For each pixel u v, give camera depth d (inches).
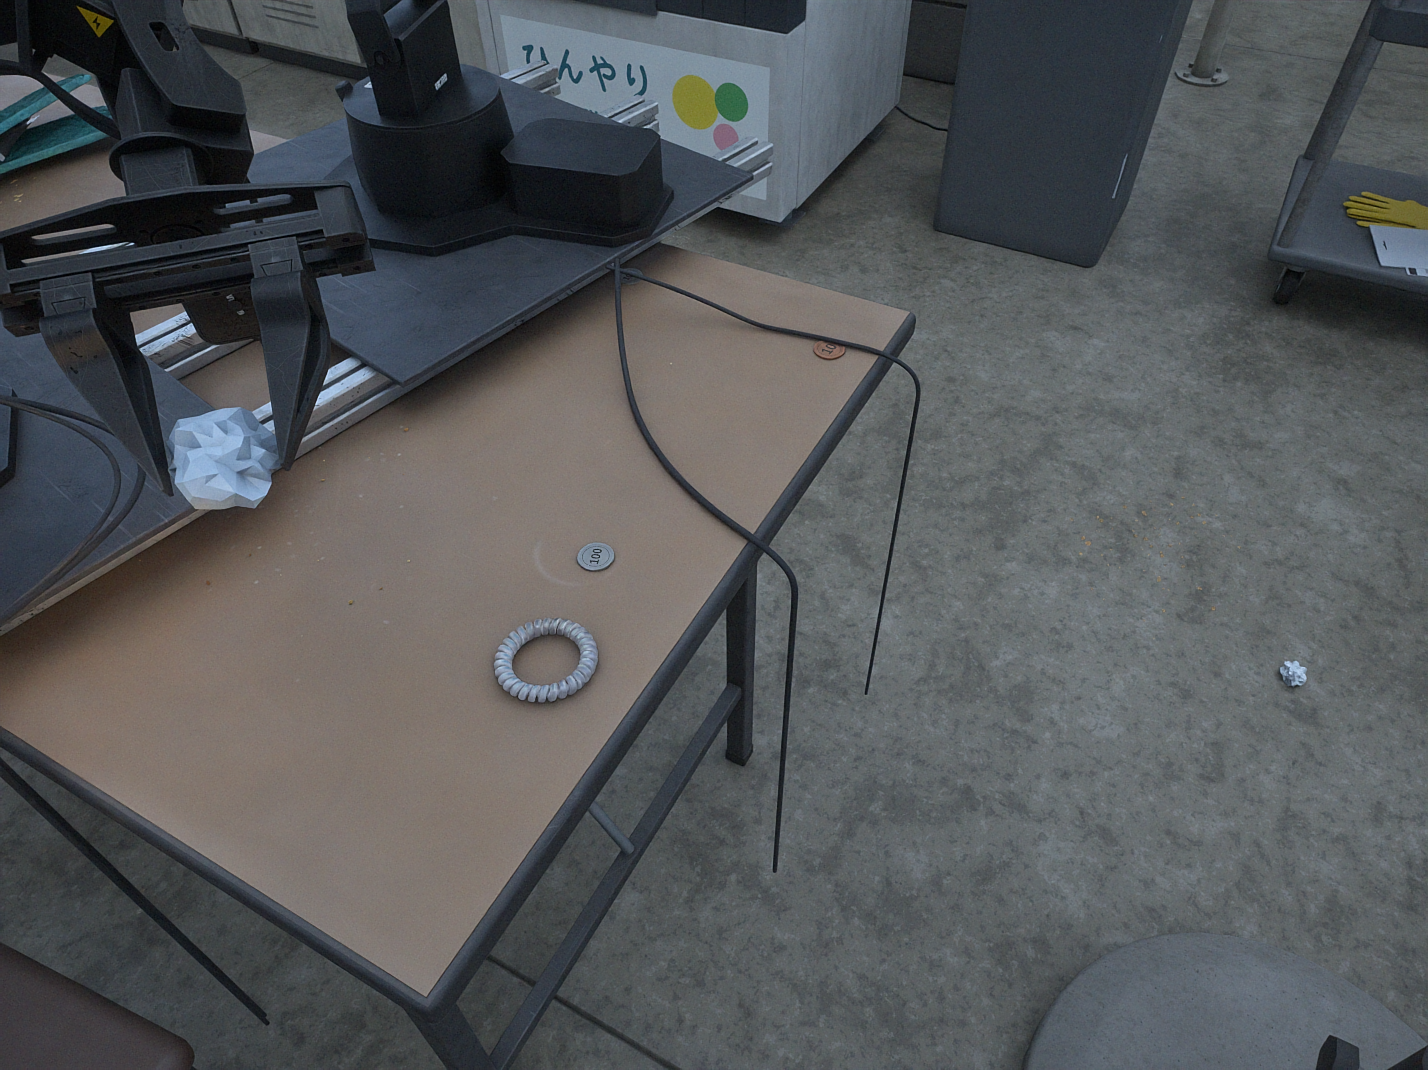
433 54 30.20
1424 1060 27.62
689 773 43.02
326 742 20.43
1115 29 69.69
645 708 21.10
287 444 15.68
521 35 83.05
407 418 27.52
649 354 29.35
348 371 27.17
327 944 17.67
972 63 75.90
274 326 15.67
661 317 30.64
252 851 18.82
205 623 22.65
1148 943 42.53
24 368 27.02
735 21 73.13
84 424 25.34
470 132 30.27
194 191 15.50
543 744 20.31
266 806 19.46
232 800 19.56
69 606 23.07
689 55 76.73
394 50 28.25
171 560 24.01
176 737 20.58
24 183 37.40
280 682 21.49
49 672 21.78
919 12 104.21
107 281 15.67
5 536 22.65
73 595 23.30
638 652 21.87
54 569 21.21
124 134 16.73
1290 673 53.33
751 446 26.47
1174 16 68.61
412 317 28.36
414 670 21.64
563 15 79.86
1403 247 72.49
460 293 29.16
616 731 20.54
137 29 16.06
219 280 16.79
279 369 15.67
